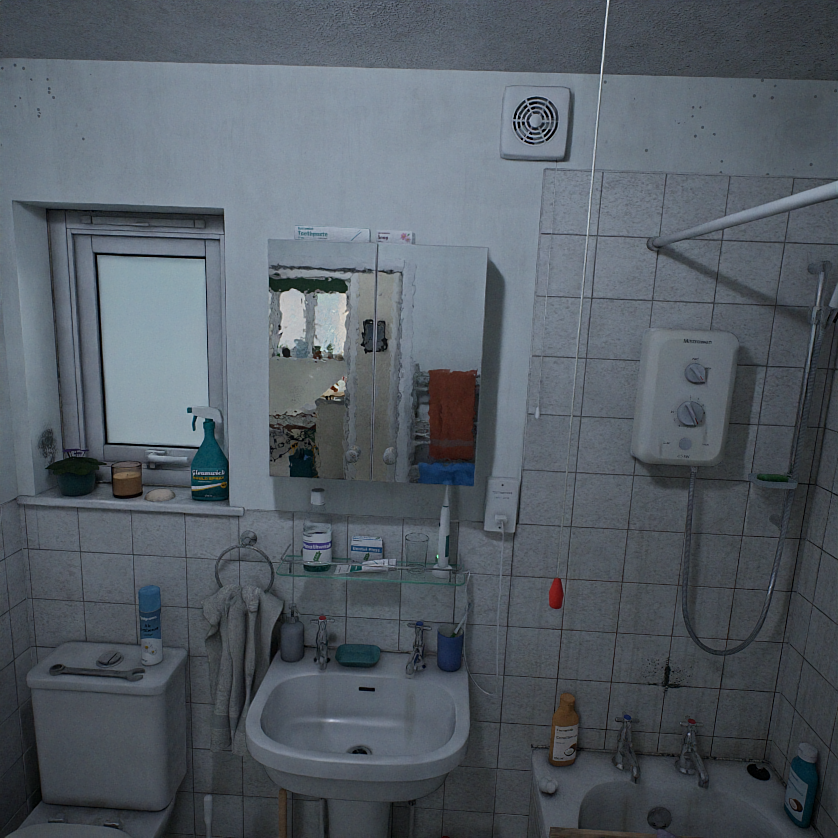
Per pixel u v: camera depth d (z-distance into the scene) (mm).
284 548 1722
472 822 1859
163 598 1767
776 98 1458
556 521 1674
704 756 1779
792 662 1688
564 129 1456
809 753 1528
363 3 1165
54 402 1792
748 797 1642
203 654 1794
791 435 1603
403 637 1757
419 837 1877
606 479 1646
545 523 1676
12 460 1698
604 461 1637
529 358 1596
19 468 1713
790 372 1574
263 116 1515
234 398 1649
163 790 1678
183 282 1769
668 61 1375
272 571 1684
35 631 1804
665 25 1204
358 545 1663
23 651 1782
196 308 1781
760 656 1720
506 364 1601
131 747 1643
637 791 1683
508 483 1624
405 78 1485
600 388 1602
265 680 1607
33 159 1558
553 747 1717
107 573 1760
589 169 1502
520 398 1616
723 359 1478
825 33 1210
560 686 1764
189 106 1518
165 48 1417
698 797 1676
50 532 1744
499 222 1537
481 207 1532
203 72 1502
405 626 1750
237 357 1628
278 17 1237
